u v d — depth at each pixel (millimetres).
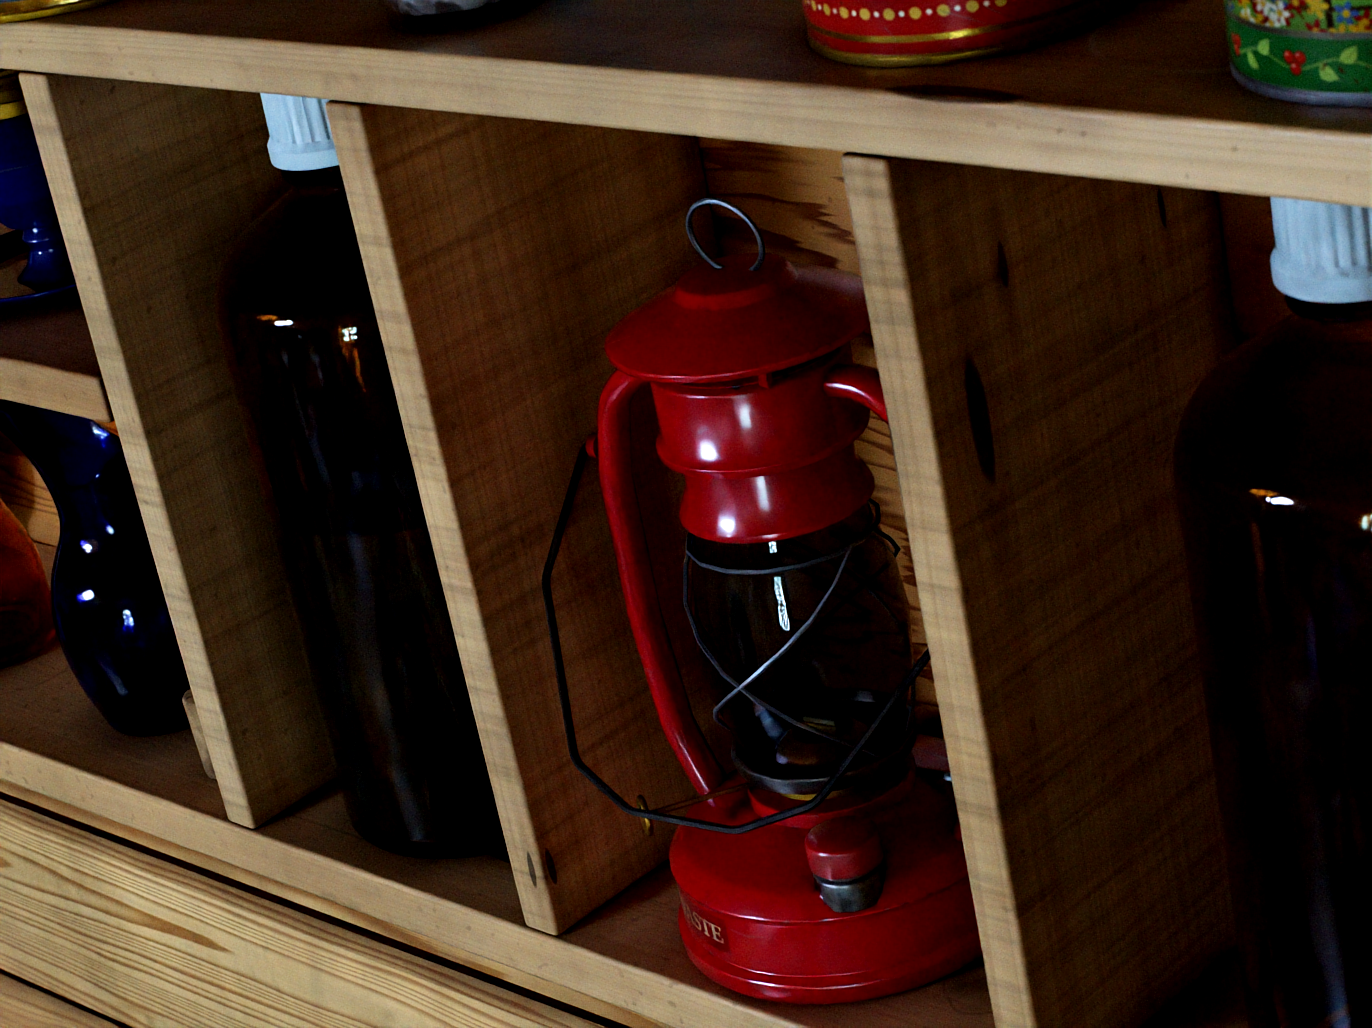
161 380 1261
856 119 917
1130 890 1063
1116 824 1051
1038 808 1019
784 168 1167
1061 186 975
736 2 1021
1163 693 1057
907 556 1212
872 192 926
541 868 1198
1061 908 1037
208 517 1289
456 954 1574
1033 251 971
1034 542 995
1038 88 881
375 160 1085
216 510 1291
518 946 1228
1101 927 1055
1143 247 1009
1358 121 808
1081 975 1051
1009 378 973
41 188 1346
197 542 1287
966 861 1026
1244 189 831
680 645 1230
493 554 1153
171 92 1241
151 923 1785
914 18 914
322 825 1327
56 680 1508
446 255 1114
